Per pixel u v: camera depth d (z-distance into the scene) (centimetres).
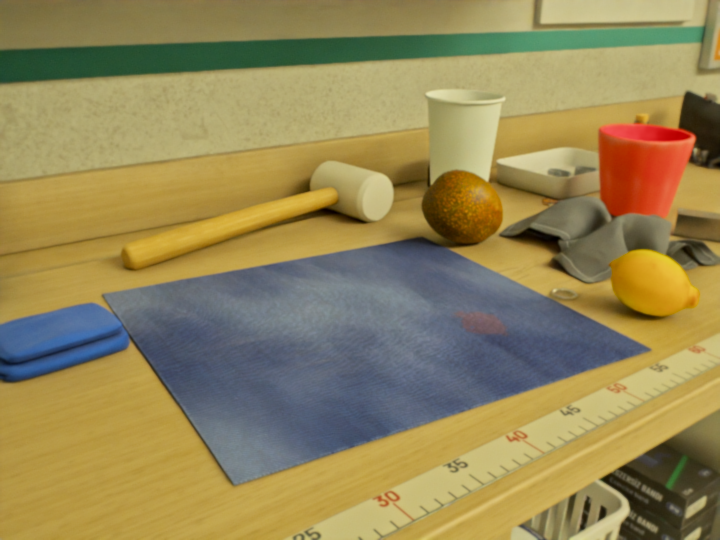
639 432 47.6
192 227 73.1
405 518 38.4
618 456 46.9
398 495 40.1
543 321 60.7
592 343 57.1
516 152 113.1
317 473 41.9
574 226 78.0
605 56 121.8
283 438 44.6
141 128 79.0
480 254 75.9
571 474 44.0
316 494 40.2
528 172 97.2
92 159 76.9
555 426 46.6
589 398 49.8
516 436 45.5
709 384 52.4
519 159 105.1
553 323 60.3
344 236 80.3
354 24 91.1
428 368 53.0
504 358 54.6
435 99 82.2
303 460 42.6
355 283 67.4
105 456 42.9
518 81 111.3
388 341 56.8
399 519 38.3
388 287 66.7
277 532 37.4
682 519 83.2
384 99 97.3
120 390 49.8
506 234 81.0
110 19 73.8
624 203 87.1
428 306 63.0
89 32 73.0
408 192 97.3
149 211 80.5
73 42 72.4
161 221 81.6
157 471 41.7
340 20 89.8
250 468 41.8
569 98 119.5
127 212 79.0
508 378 51.9
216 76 82.3
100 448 43.6
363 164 96.1
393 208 90.4
